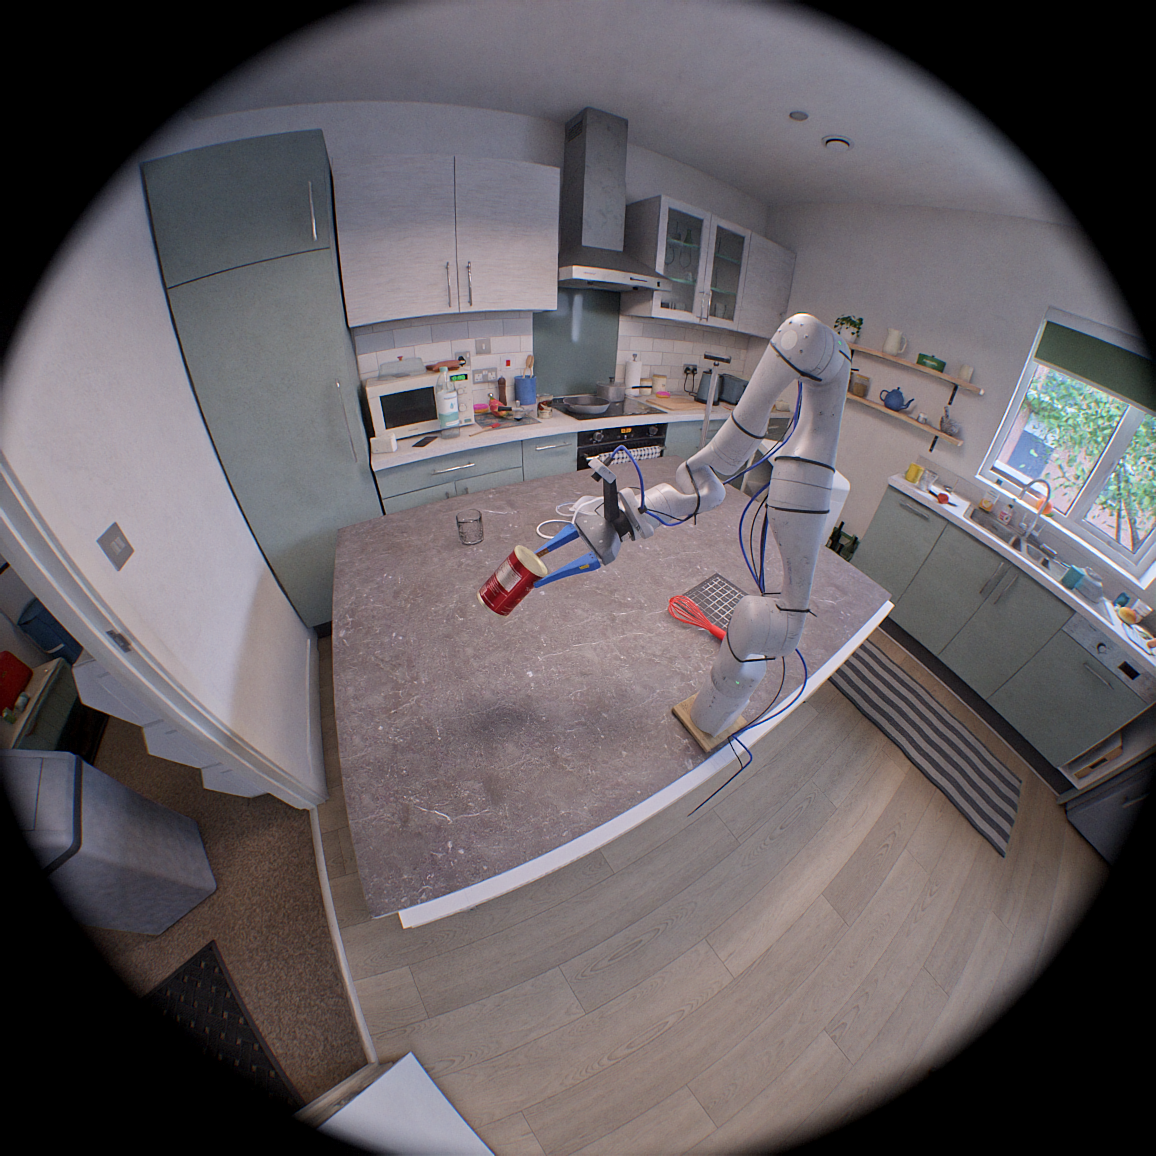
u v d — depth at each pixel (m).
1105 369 0.577
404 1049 0.467
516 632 0.888
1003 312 0.908
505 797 0.574
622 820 0.551
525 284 1.352
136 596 0.471
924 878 0.772
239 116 0.462
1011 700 1.069
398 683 0.747
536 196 1.096
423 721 0.681
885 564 1.691
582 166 1.131
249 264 0.655
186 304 0.599
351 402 1.125
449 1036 0.523
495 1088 0.415
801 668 0.807
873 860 0.884
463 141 0.973
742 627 0.499
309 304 0.841
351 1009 0.524
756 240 1.640
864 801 1.079
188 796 0.896
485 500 1.414
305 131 0.469
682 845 1.041
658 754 0.649
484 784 0.590
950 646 1.389
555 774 0.615
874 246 1.345
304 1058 0.363
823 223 1.528
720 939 0.772
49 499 0.249
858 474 2.132
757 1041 0.494
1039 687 0.930
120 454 0.448
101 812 0.422
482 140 1.001
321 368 0.993
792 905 0.824
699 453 0.599
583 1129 0.331
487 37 0.461
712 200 1.629
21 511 0.201
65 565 0.287
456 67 0.589
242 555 1.060
